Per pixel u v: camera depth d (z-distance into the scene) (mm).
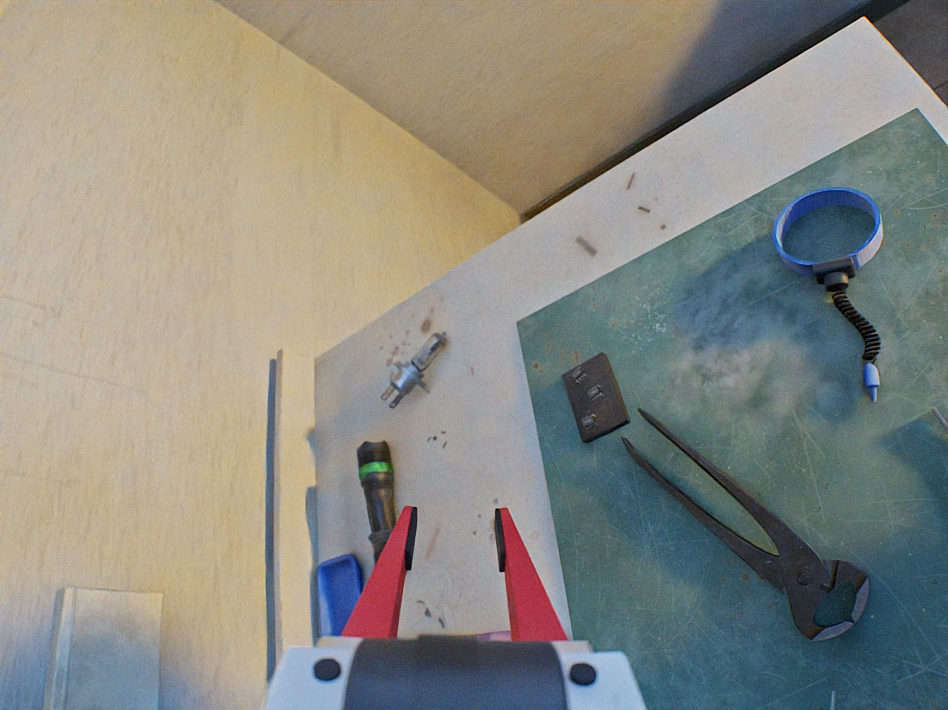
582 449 429
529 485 455
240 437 646
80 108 638
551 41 1096
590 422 414
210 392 639
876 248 314
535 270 518
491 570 454
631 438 403
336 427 659
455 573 479
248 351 705
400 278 1020
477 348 540
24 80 589
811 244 348
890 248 311
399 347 621
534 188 1489
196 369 637
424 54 1098
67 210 580
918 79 322
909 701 242
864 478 289
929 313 287
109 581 470
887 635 258
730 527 336
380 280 973
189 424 602
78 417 510
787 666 286
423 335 599
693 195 425
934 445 268
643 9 1039
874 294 312
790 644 289
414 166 1233
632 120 1305
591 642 374
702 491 356
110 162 647
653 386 403
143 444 552
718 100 1247
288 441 651
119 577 479
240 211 788
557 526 423
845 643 270
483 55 1114
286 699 100
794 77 387
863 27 356
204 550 555
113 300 587
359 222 995
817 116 367
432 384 568
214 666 508
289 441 652
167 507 544
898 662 250
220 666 512
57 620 409
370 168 1095
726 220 397
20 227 530
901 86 329
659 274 425
